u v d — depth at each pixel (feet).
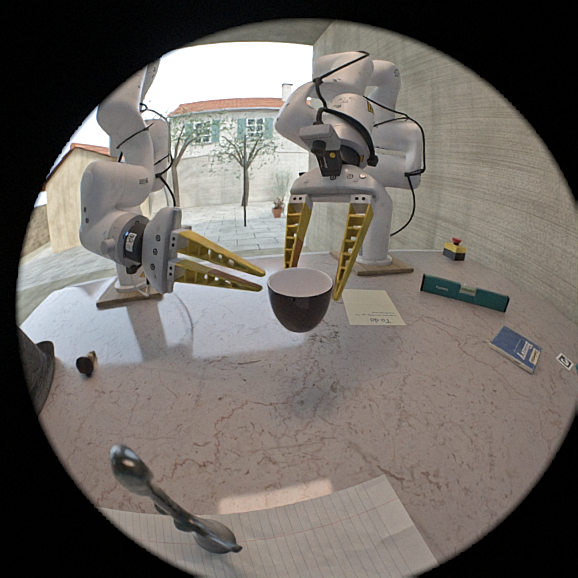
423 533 0.457
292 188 1.012
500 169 2.282
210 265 2.298
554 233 1.746
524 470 0.540
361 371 1.125
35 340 1.058
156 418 0.811
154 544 0.374
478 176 2.705
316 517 0.548
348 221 0.898
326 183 0.943
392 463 0.707
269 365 1.147
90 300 1.633
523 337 1.291
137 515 0.443
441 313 1.616
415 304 1.720
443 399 0.948
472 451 0.693
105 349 1.126
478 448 0.698
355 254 0.897
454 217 3.407
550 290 1.938
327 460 0.732
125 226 0.863
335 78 1.096
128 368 1.029
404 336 1.372
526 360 1.081
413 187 1.943
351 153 0.934
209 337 1.311
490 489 0.529
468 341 1.321
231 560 0.395
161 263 0.919
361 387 1.036
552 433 0.633
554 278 1.859
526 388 0.923
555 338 1.301
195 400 0.925
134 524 0.410
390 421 0.871
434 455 0.712
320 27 5.185
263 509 0.564
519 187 2.081
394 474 0.668
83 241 0.903
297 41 6.469
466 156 2.790
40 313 1.383
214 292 1.791
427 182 3.817
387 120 1.674
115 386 0.910
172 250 0.903
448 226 3.583
